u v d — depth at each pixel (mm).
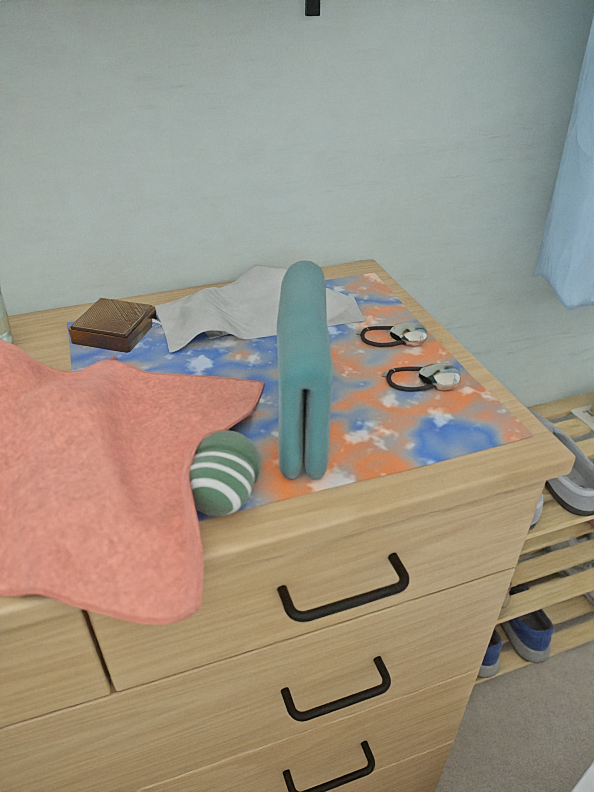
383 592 552
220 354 706
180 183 765
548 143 907
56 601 455
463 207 923
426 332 721
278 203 823
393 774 940
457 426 607
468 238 959
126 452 563
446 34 767
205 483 485
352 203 859
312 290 567
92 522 478
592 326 1174
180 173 758
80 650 517
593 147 738
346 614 623
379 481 548
